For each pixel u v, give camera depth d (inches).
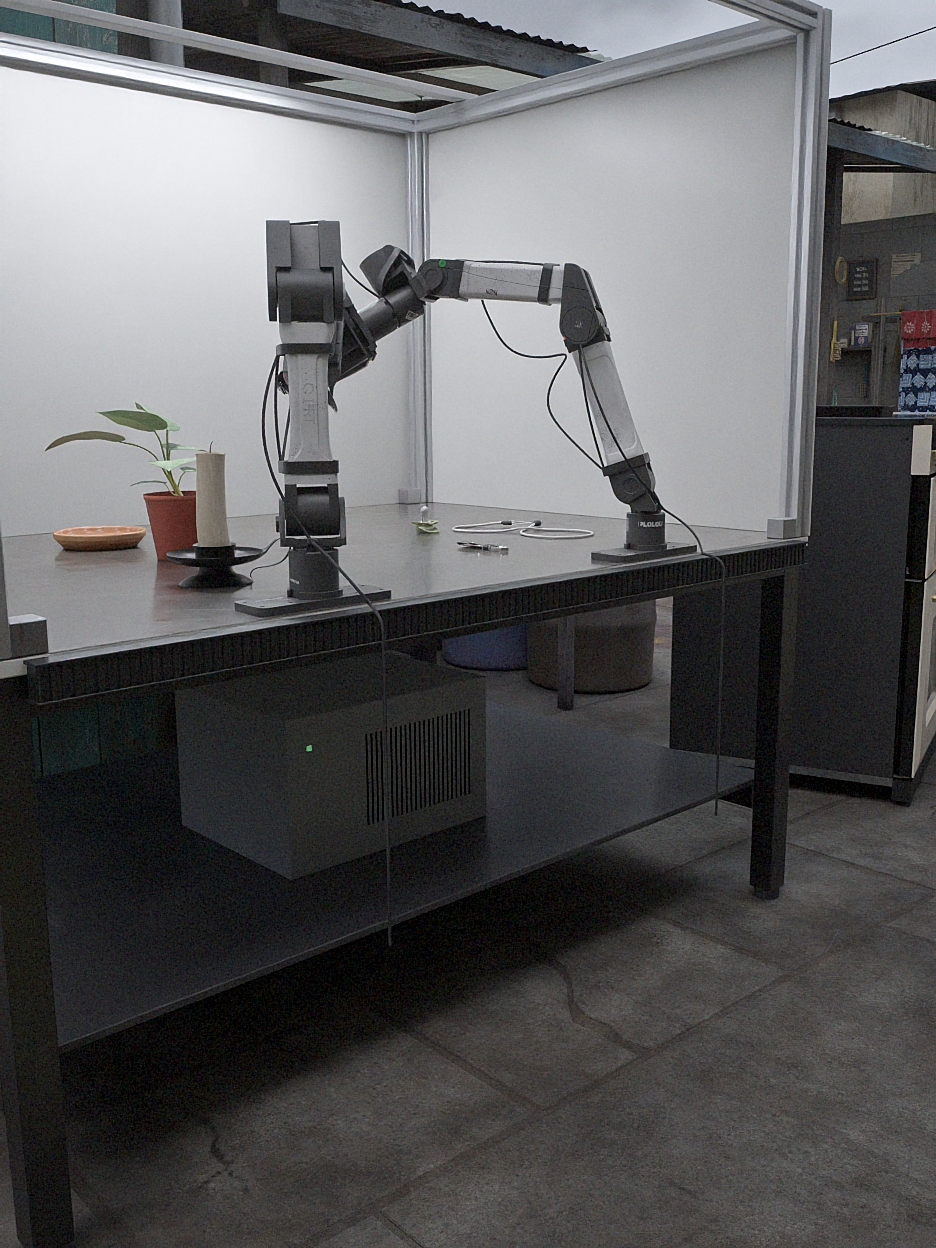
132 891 69.20
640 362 94.19
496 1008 73.89
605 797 84.92
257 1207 55.71
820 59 78.41
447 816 78.86
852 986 76.14
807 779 117.59
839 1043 69.42
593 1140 60.56
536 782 88.36
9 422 87.54
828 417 108.63
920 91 409.80
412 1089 65.29
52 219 87.65
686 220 89.19
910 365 322.16
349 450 109.16
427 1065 67.65
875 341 321.82
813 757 112.62
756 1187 56.77
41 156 86.46
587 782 88.26
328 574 57.28
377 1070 67.17
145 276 93.28
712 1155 59.24
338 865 72.90
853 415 107.52
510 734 101.01
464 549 78.90
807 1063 67.37
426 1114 62.98
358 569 70.05
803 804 110.40
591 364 73.26
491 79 246.35
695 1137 60.71
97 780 89.53
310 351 56.04
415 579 66.02
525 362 103.41
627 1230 53.91
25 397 88.10
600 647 150.21
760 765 88.12
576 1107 63.41
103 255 90.71
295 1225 54.47
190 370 97.06
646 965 79.33
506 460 106.75
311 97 99.53
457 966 79.42
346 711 71.80
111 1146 60.35
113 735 100.17
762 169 83.90
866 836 102.12
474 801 80.43
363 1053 68.94
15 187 85.50
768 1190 56.54
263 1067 67.54
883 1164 58.34
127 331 92.88
